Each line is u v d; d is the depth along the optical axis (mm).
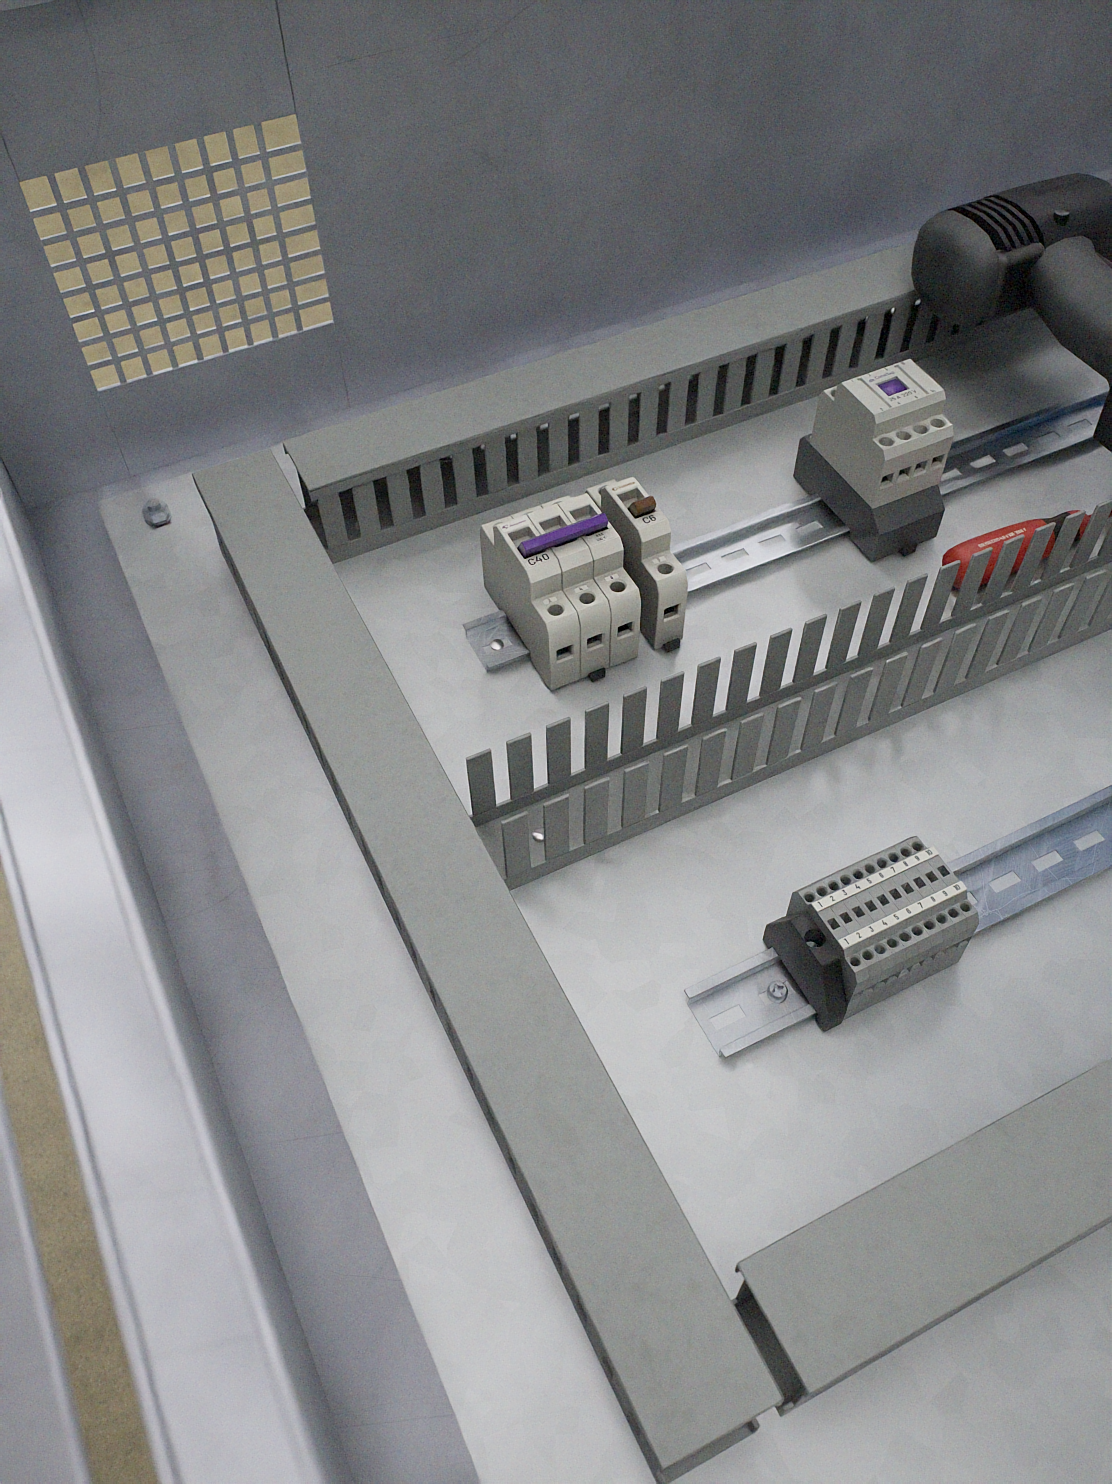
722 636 669
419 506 732
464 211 760
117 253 683
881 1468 433
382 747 553
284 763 623
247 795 611
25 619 326
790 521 720
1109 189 721
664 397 784
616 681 651
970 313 715
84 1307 932
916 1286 413
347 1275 497
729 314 745
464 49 687
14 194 636
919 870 524
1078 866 577
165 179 665
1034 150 941
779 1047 527
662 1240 423
